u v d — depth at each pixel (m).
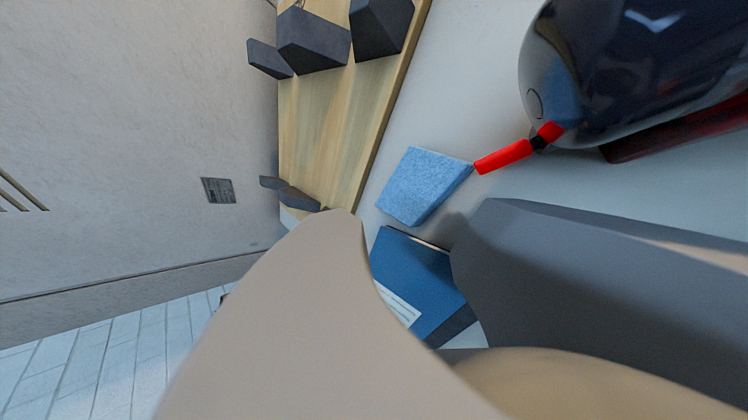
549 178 0.098
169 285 0.429
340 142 0.200
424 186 0.136
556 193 0.098
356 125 0.175
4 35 0.157
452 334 0.159
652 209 0.079
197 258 0.429
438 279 0.154
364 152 0.178
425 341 0.187
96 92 0.203
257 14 0.240
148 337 0.992
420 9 0.112
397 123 0.155
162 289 0.424
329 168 0.229
